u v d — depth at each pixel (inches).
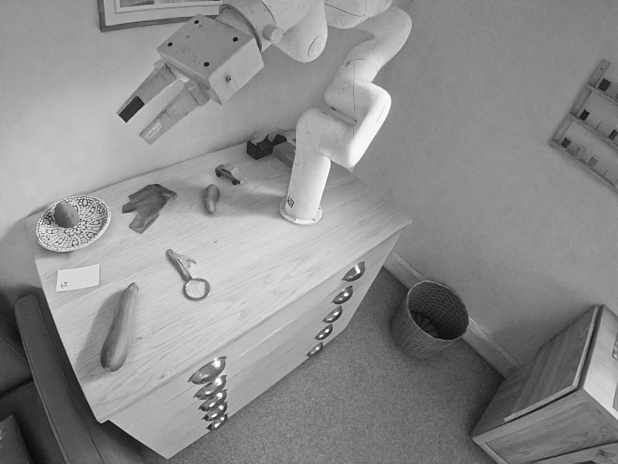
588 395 31.67
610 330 39.33
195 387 28.82
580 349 38.32
